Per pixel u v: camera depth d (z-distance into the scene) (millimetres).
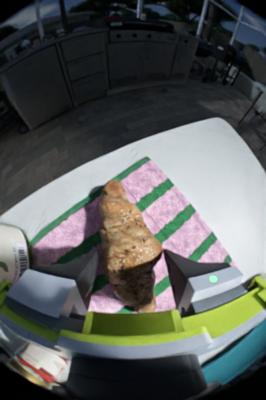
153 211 164
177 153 199
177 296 73
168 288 132
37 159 1027
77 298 57
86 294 71
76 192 171
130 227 115
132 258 101
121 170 184
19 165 1002
